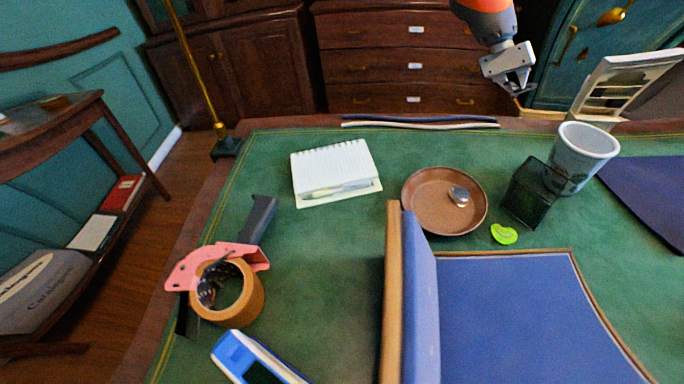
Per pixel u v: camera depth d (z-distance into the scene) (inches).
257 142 25.65
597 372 10.54
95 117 42.38
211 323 14.65
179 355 13.34
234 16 57.97
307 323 14.36
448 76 60.31
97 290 48.62
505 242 15.78
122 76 59.16
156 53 61.76
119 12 56.75
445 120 24.90
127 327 42.90
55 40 45.81
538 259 14.51
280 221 19.26
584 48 45.90
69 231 47.93
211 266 14.43
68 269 39.27
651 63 15.97
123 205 51.29
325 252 17.28
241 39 58.91
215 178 23.07
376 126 25.19
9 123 35.66
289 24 55.45
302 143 24.71
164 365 12.97
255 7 57.42
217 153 24.59
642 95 28.01
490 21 18.99
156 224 59.63
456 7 20.72
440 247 16.52
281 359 12.43
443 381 11.19
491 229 16.55
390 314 9.12
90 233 47.40
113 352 40.08
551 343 11.40
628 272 13.41
